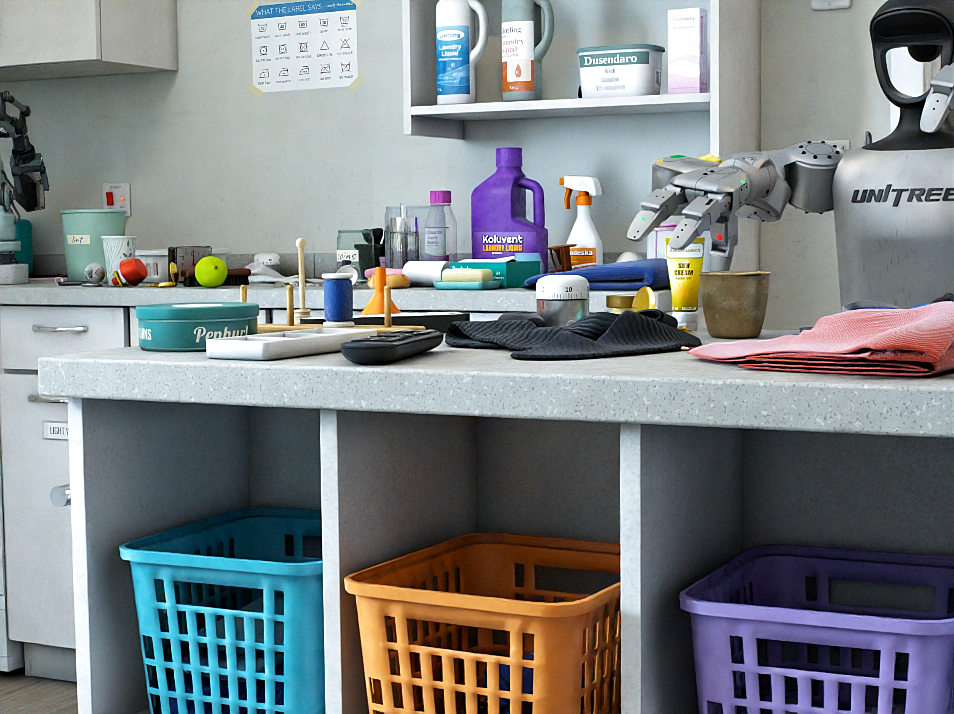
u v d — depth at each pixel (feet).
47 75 13.929
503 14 11.478
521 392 4.479
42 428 11.961
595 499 5.506
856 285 6.737
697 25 10.875
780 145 11.459
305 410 5.989
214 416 5.907
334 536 4.865
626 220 12.011
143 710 5.571
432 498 5.392
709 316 5.726
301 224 13.250
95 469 5.316
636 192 11.959
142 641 5.296
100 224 12.673
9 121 12.767
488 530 5.694
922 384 4.036
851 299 6.771
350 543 4.920
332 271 13.078
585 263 11.391
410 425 5.242
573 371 4.504
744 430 5.257
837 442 5.126
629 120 11.940
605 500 5.490
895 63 11.014
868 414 4.062
